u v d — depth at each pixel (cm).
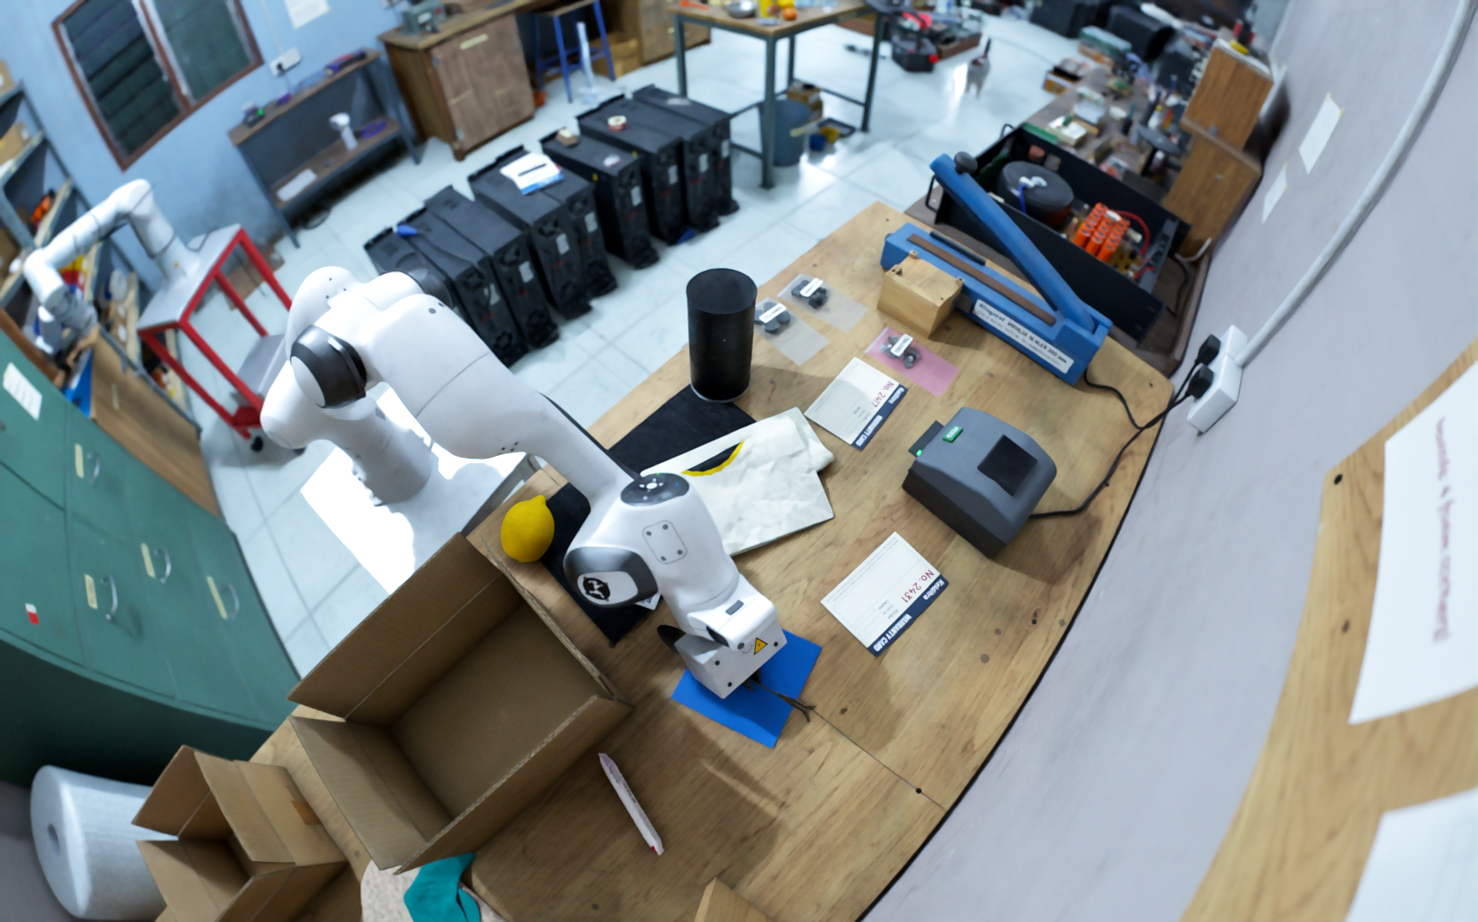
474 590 65.3
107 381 115.8
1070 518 84.5
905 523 84.2
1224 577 42.0
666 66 345.3
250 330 222.8
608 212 212.2
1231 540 44.6
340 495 101.5
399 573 93.9
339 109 250.1
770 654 67.8
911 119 307.9
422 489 102.8
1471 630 10.2
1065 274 117.0
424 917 49.9
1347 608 21.4
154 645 79.2
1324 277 46.8
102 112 120.2
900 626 76.1
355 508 100.2
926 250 103.9
